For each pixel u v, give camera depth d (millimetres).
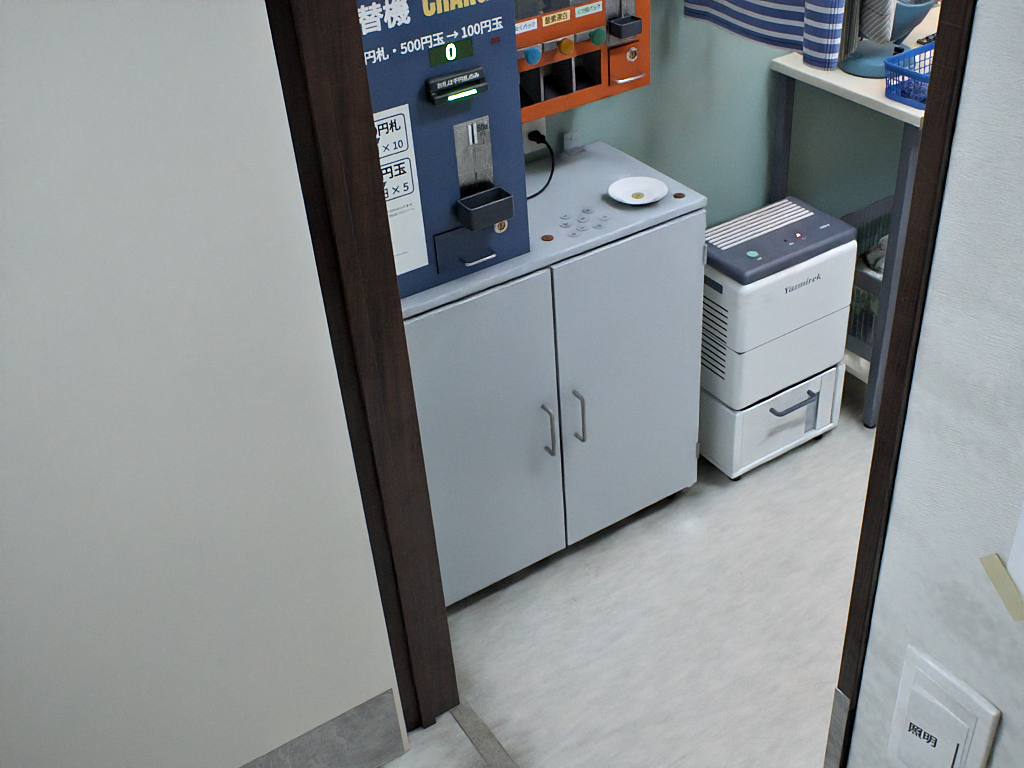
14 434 1432
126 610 1657
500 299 2085
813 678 2265
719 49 2603
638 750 2154
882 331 2718
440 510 2261
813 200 3034
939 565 690
